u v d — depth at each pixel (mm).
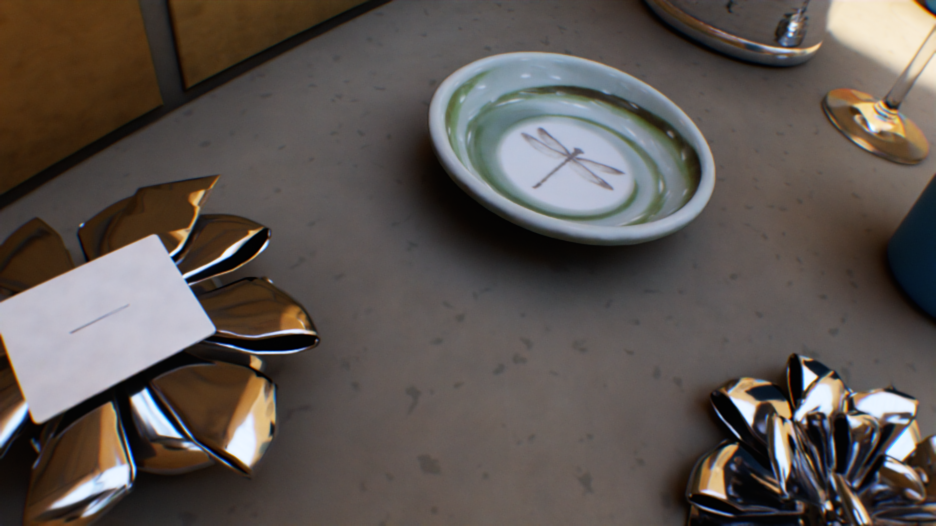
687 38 310
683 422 162
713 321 186
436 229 194
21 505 122
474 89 217
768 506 141
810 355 183
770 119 271
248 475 114
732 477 141
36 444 118
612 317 182
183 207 146
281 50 256
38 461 104
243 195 192
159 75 209
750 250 210
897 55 354
